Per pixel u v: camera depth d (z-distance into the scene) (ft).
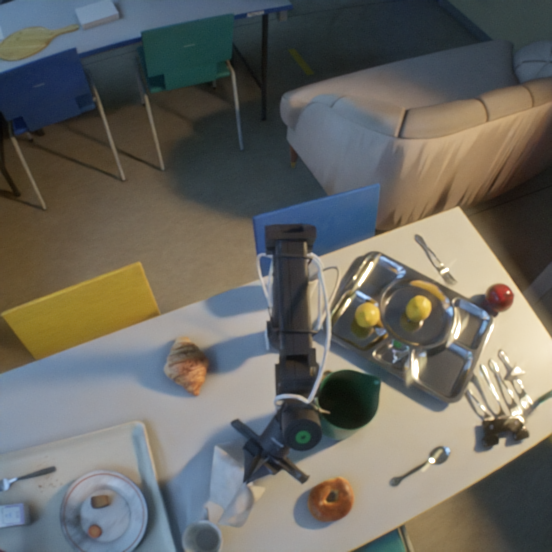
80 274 6.893
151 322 3.933
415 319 3.904
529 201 7.982
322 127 6.292
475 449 3.484
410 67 7.040
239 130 7.936
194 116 8.662
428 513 5.400
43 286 6.764
